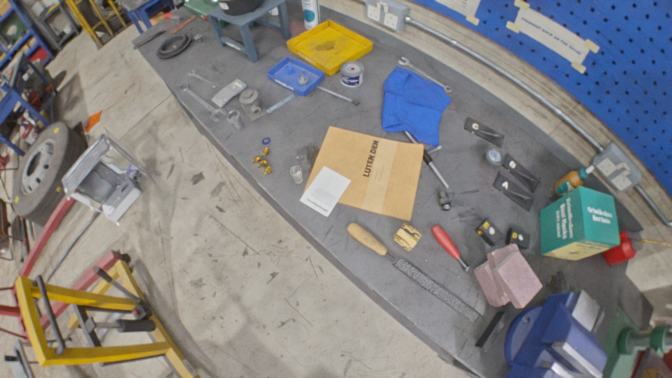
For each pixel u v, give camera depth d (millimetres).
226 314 1326
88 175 1327
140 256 1462
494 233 585
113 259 1284
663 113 335
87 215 1588
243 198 1641
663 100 310
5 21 1765
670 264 460
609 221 433
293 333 1288
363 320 1315
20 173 1437
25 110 2355
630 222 567
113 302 959
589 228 430
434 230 598
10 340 977
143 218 1582
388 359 1215
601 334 453
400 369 1187
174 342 1233
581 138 599
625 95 398
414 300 550
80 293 776
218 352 1226
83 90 2313
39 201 1325
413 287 563
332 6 975
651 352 319
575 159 650
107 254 1279
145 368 1137
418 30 796
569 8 389
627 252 466
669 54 242
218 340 1257
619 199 580
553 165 693
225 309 1339
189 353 1211
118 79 2308
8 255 1364
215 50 958
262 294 1382
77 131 1990
